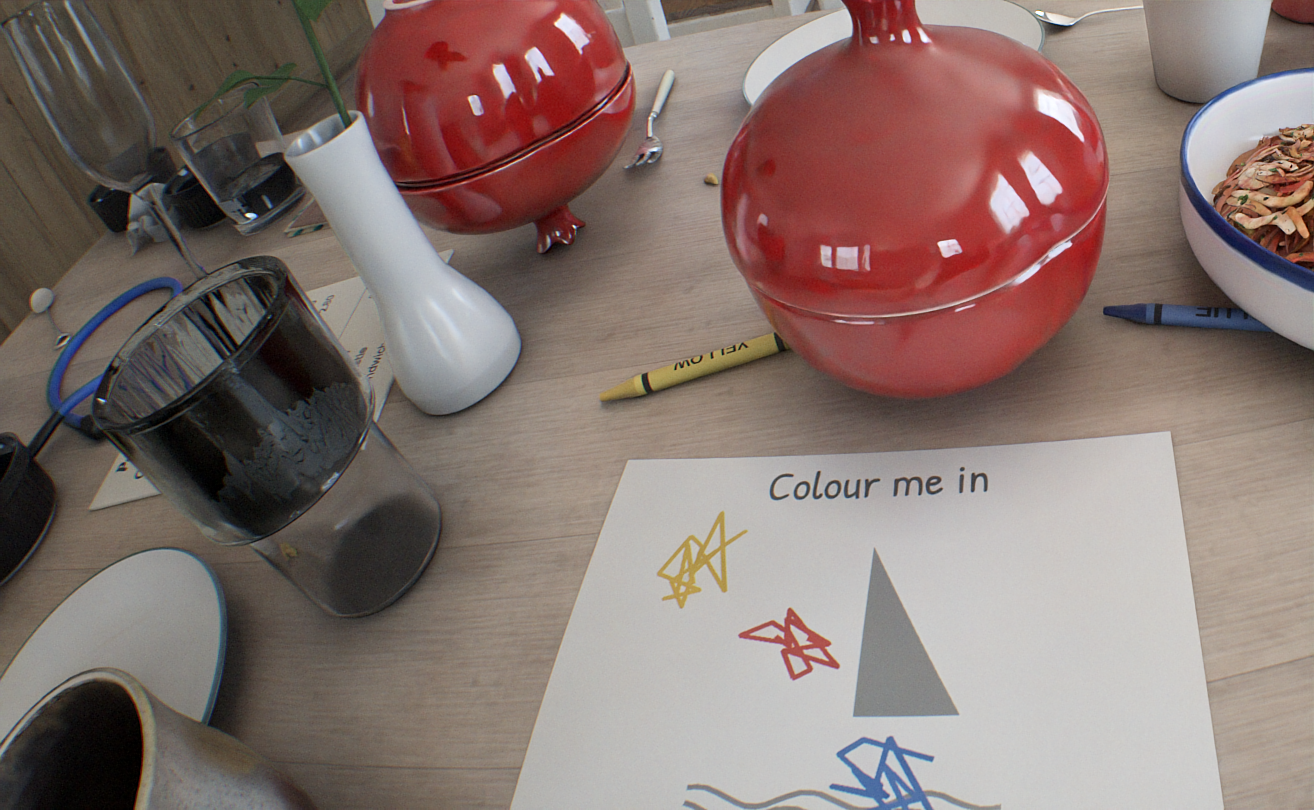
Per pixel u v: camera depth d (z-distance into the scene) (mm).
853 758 202
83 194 1446
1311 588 242
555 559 247
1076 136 264
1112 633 233
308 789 169
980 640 231
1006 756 204
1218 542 257
